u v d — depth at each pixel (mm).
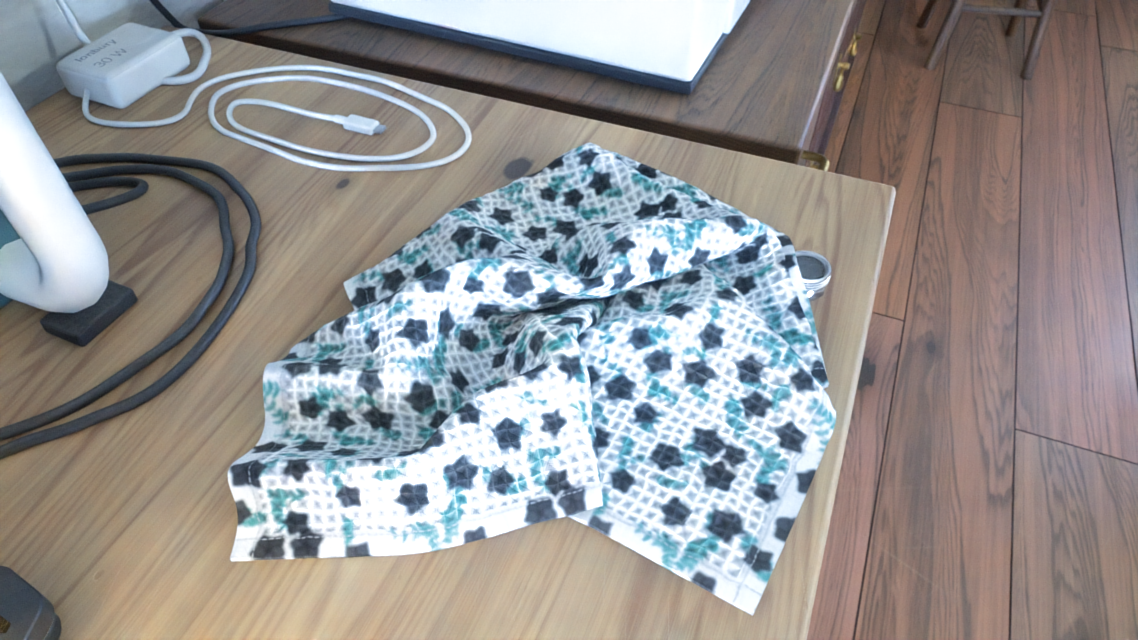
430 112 570
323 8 707
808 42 660
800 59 640
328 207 495
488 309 403
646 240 406
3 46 570
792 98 599
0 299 423
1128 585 1105
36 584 325
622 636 309
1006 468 1238
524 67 633
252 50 634
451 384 381
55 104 579
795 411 373
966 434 1282
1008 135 1871
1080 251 1587
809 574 327
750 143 566
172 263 460
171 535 340
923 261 1569
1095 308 1477
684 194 456
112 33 596
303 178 516
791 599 319
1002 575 1116
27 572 329
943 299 1495
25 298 411
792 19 688
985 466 1241
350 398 371
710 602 319
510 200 480
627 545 334
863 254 462
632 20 573
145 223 485
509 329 417
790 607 317
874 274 451
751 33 671
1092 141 1852
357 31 676
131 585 325
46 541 338
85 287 391
